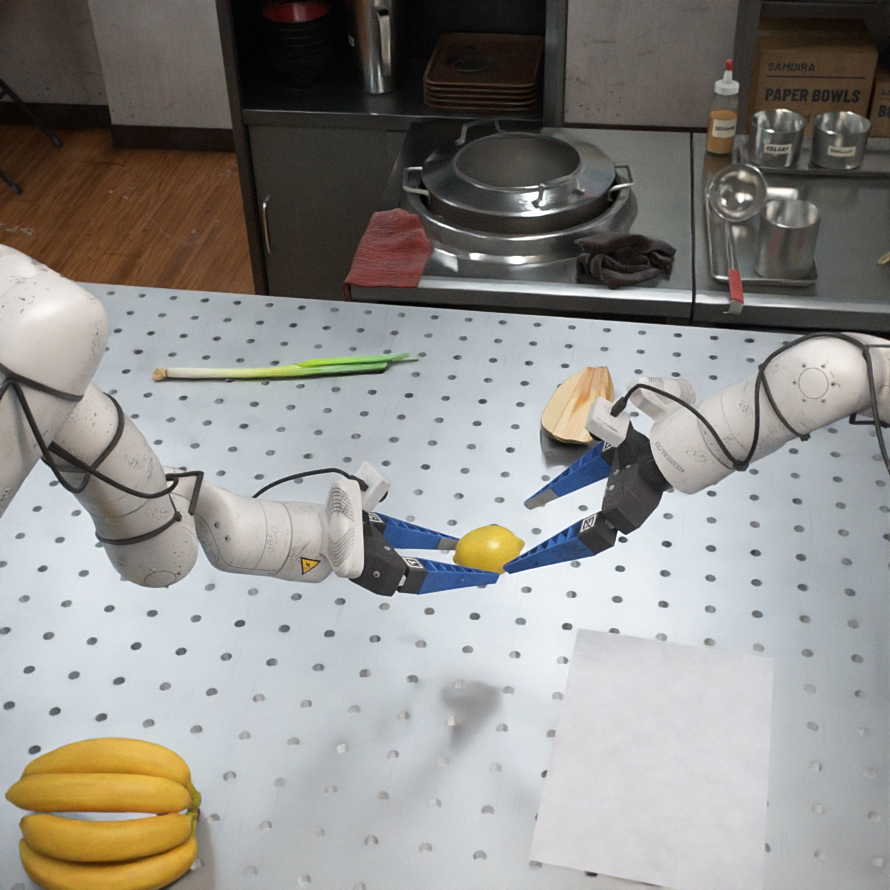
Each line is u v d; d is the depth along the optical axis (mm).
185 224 3886
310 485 1590
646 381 1138
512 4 2761
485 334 1850
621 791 1217
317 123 2668
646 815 1195
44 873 1129
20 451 788
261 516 1118
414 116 2626
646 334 1839
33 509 1570
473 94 2594
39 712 1313
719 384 1737
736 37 3889
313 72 2697
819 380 1013
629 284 2051
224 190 4059
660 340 1826
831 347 1015
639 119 4157
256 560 1116
